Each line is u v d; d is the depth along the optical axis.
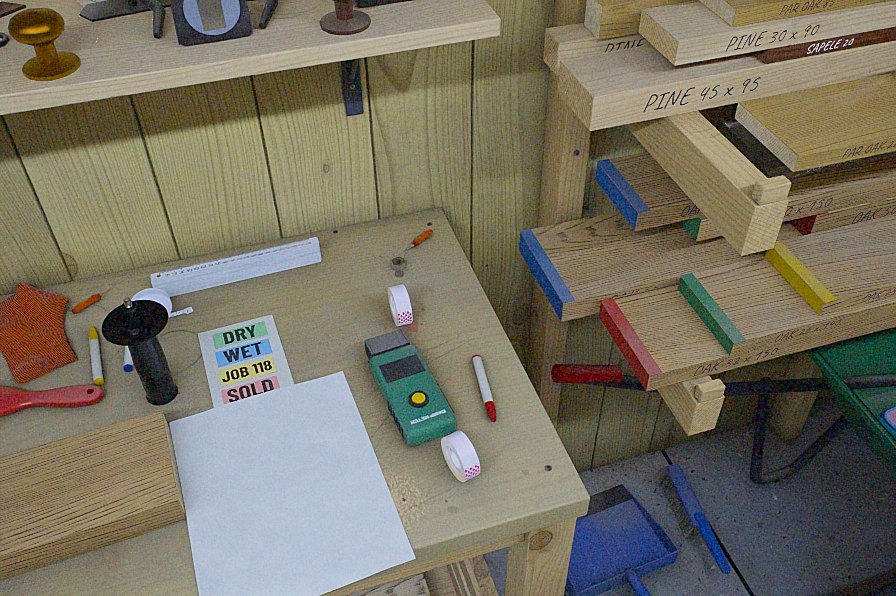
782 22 0.968
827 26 0.989
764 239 0.908
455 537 0.886
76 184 1.099
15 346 1.092
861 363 1.682
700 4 1.006
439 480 0.936
